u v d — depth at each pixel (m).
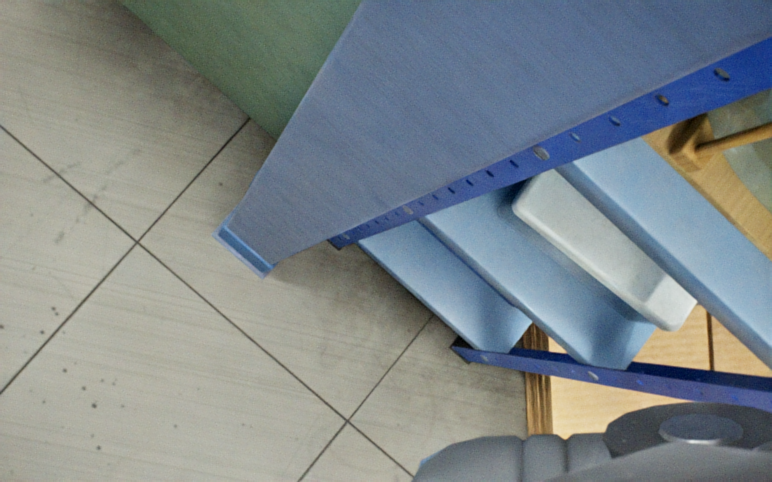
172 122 1.354
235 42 1.106
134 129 1.341
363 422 1.385
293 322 1.372
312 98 0.463
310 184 0.634
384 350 1.399
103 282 1.318
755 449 0.091
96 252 1.319
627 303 0.883
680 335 1.394
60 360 1.298
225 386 1.346
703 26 0.207
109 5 1.345
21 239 1.298
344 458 1.375
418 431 1.402
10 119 1.305
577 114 0.282
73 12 1.334
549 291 0.941
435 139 0.388
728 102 0.408
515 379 1.441
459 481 0.098
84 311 1.309
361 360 1.391
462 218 0.926
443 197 0.817
